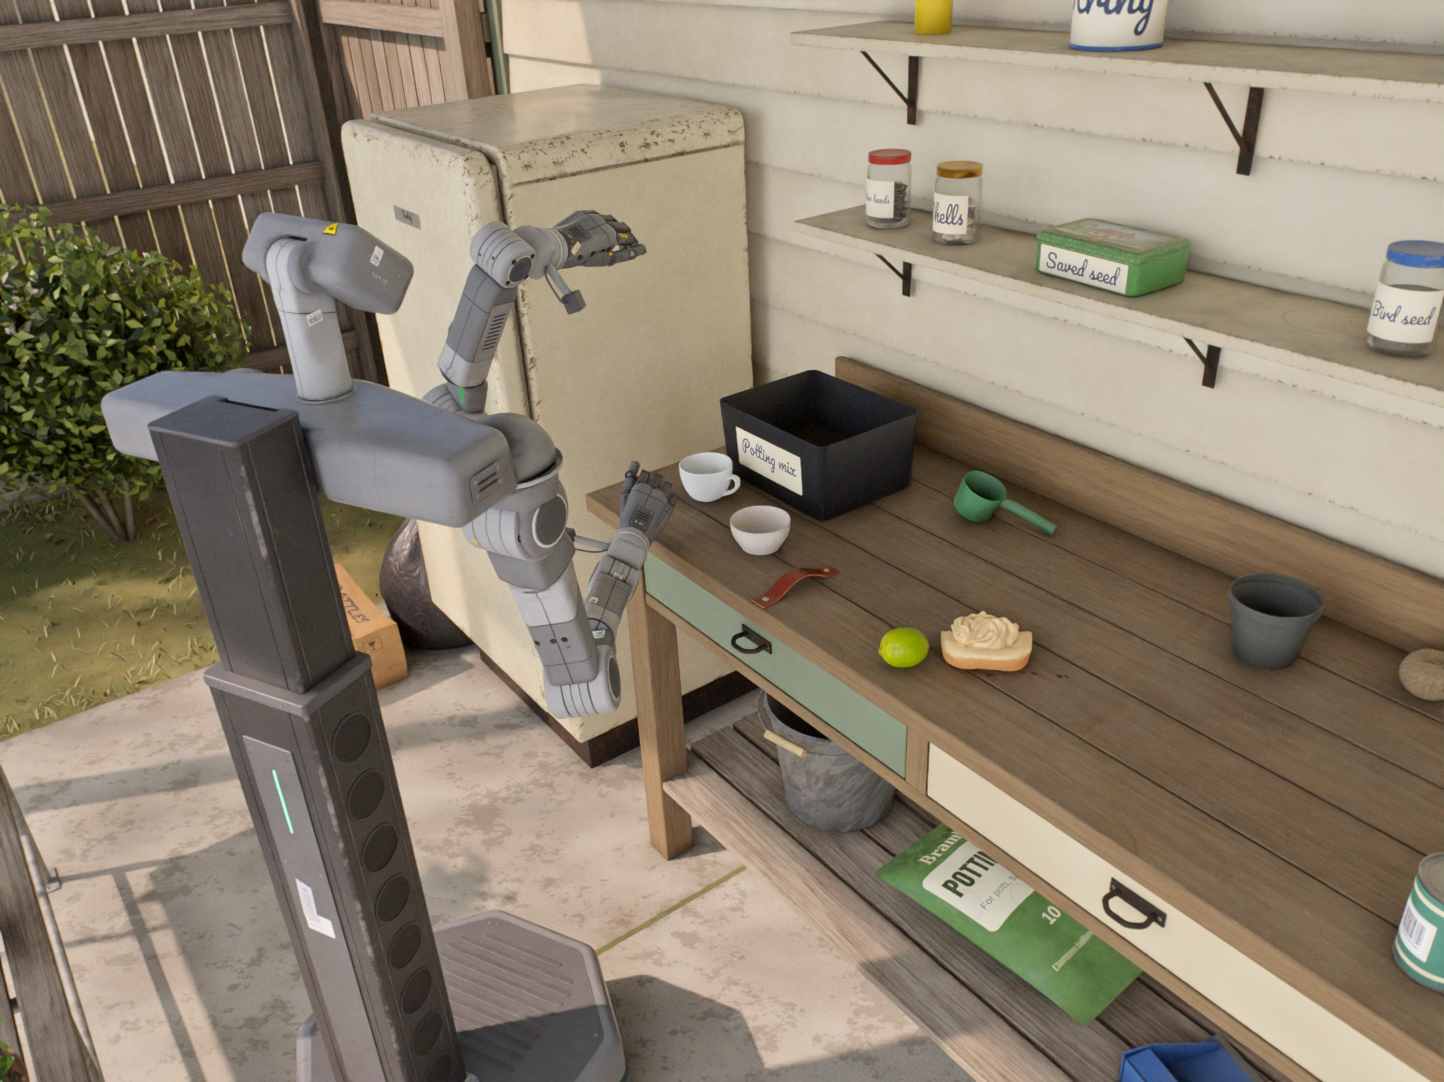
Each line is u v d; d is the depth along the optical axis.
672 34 2.542
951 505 2.034
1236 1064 1.763
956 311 2.126
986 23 1.872
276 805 1.422
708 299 2.449
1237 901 1.221
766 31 2.296
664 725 2.336
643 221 2.284
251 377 1.408
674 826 2.468
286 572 1.259
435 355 2.447
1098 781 1.394
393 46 3.797
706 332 2.478
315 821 1.401
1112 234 1.661
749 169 2.484
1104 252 1.610
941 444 2.220
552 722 2.896
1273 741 1.443
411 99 3.817
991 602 1.753
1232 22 1.540
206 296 3.726
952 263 1.795
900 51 1.741
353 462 1.217
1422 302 1.326
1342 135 1.476
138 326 3.489
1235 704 1.510
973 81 1.920
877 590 1.798
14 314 3.588
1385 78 1.222
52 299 3.443
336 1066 1.694
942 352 2.178
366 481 1.221
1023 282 1.694
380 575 3.235
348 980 1.547
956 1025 1.850
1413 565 1.587
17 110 3.791
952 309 2.132
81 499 3.830
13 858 1.941
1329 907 1.208
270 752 1.372
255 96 4.198
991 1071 1.776
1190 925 1.311
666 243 2.335
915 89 2.013
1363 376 1.336
